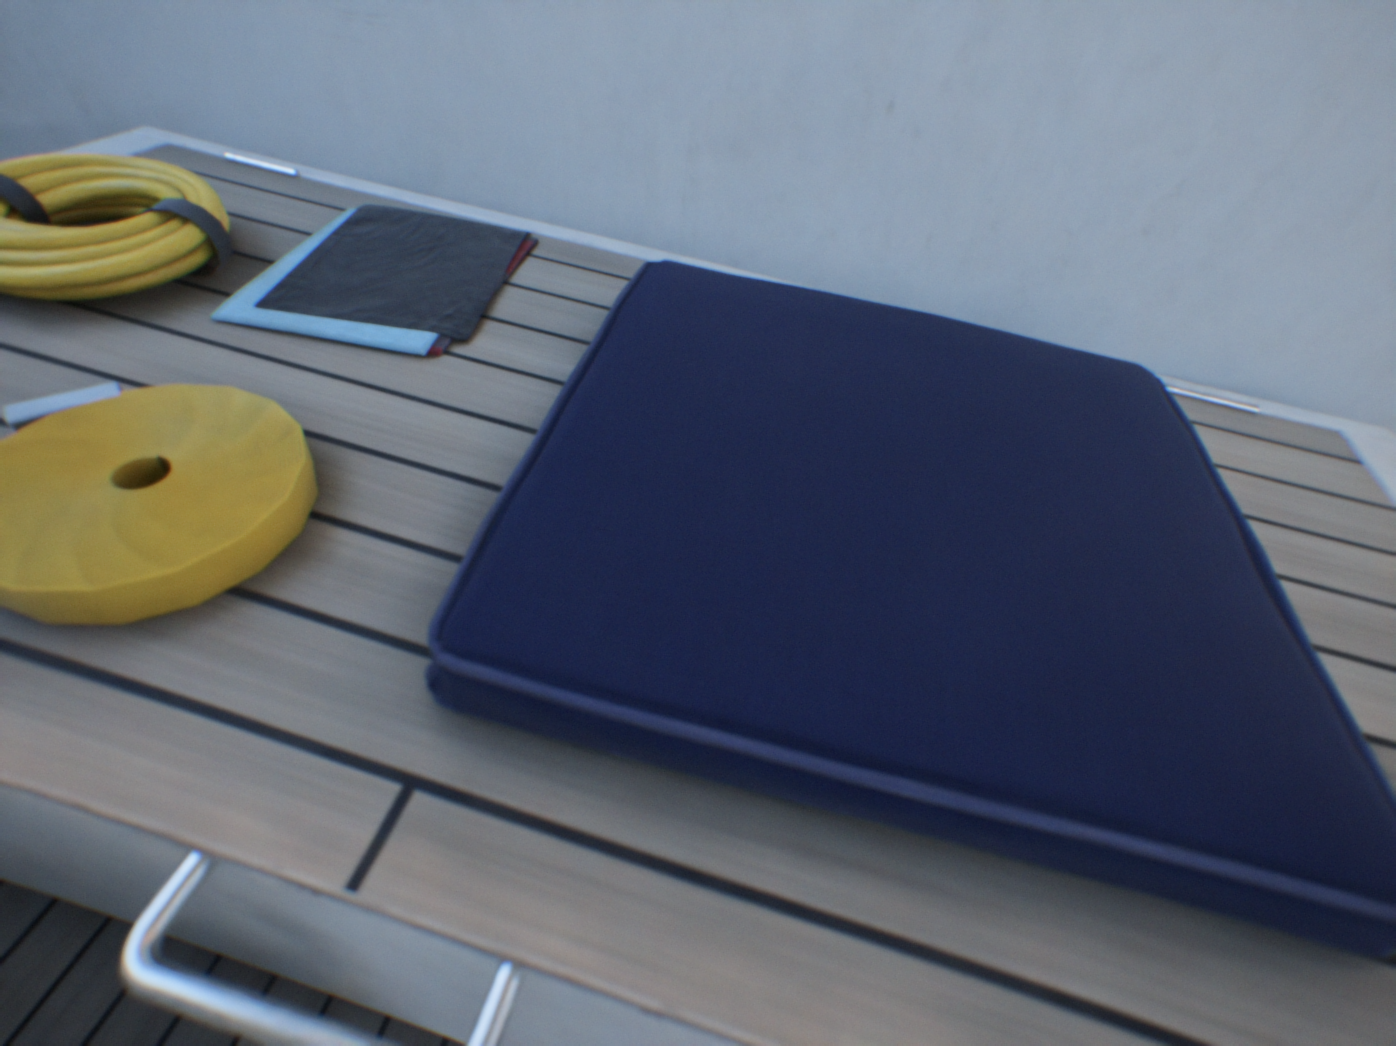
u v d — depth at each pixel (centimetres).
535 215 65.1
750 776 25.2
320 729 26.5
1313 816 24.7
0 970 54.7
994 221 55.0
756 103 53.8
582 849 24.7
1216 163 48.8
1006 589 30.3
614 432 34.4
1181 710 27.0
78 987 54.5
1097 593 30.9
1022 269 57.0
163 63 64.5
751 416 36.8
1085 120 49.0
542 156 61.1
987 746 24.9
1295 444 50.7
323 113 63.6
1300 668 29.7
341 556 32.5
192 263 45.5
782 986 22.5
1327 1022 24.0
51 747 24.8
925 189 54.8
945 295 60.1
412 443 38.6
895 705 25.5
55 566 27.4
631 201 61.8
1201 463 39.9
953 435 38.1
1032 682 27.0
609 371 38.2
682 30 51.7
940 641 27.8
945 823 24.5
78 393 34.4
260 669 27.9
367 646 29.3
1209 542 34.9
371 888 22.9
